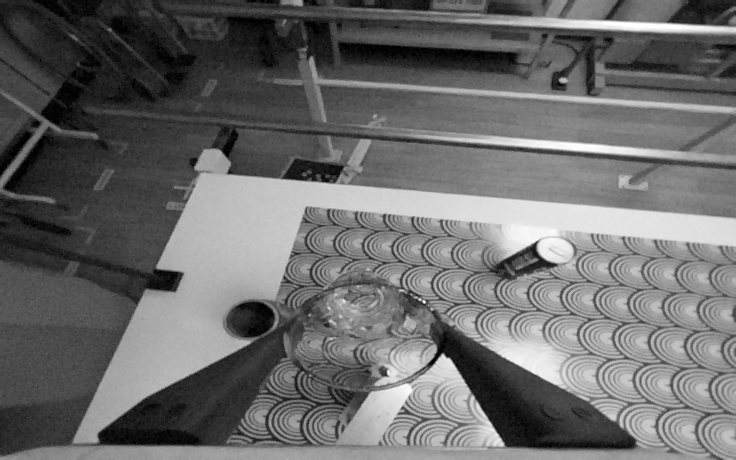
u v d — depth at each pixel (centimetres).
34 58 160.5
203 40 204.7
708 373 41.2
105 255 151.5
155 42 178.5
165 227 155.8
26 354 68.9
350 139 171.2
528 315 44.8
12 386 58.8
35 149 174.6
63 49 153.4
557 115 171.8
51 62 173.0
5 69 155.1
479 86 181.5
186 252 50.7
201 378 7.1
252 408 41.7
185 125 179.2
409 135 65.7
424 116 175.0
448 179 159.7
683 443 38.5
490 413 7.1
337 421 40.8
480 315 45.0
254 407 41.8
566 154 64.6
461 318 45.0
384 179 161.1
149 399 6.2
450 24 79.6
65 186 167.0
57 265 150.6
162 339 45.8
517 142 63.6
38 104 171.6
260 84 188.6
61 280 115.1
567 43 191.3
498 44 164.9
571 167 159.6
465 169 161.5
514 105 175.5
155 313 47.2
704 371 41.3
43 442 71.4
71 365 74.3
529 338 43.6
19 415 58.6
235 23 209.6
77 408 70.6
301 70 111.7
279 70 192.2
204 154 69.9
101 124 181.8
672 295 45.0
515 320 44.6
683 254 47.1
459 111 175.4
